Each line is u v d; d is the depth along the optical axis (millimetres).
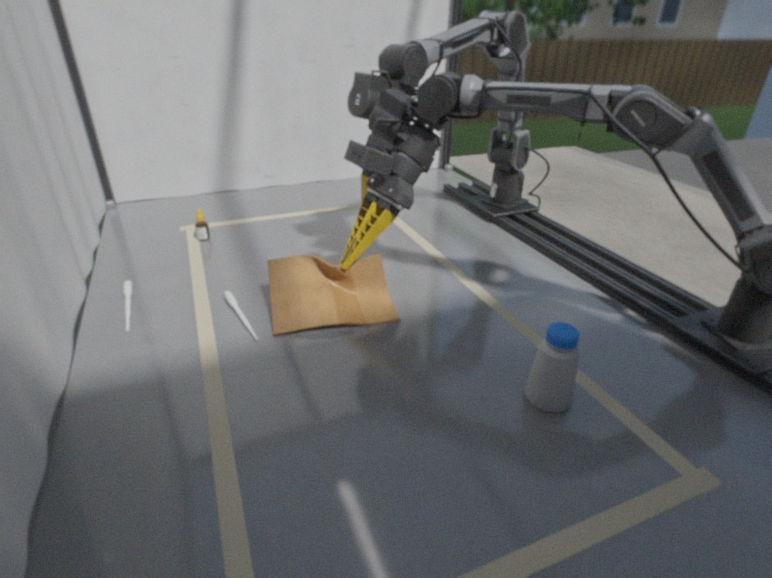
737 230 649
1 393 461
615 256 973
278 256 995
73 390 638
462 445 566
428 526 476
